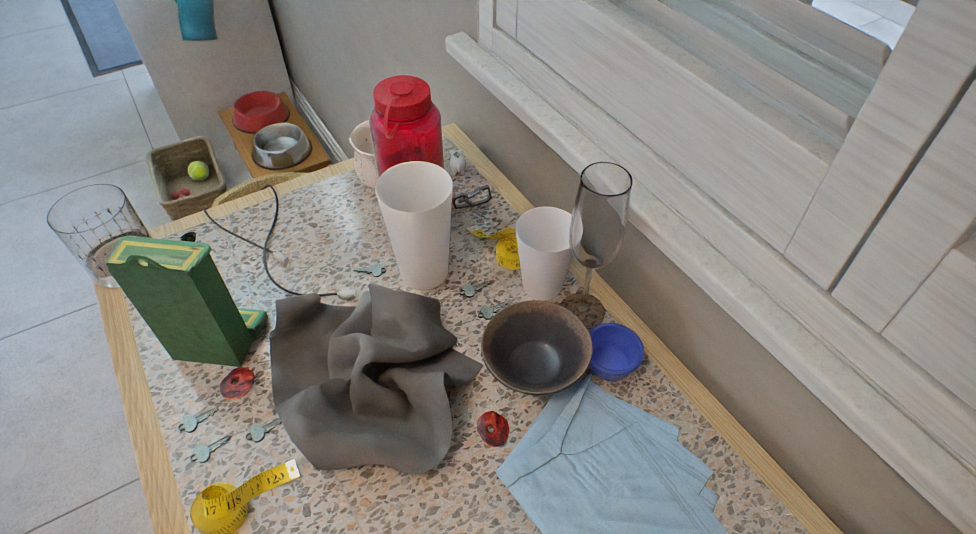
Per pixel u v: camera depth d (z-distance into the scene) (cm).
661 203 66.6
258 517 59.4
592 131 73.3
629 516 59.1
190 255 59.5
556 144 74.6
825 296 53.2
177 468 62.4
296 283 78.9
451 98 105.2
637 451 63.6
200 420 65.7
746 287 58.8
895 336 49.0
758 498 61.4
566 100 75.4
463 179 92.8
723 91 54.8
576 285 79.5
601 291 79.3
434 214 67.7
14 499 135.6
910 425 49.4
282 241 83.8
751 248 58.3
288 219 86.6
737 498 61.3
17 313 169.3
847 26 41.5
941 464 47.3
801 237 53.1
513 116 88.6
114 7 285.9
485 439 64.5
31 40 265.8
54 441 144.7
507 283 79.5
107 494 136.8
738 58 50.9
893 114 42.0
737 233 59.1
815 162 49.0
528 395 68.8
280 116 202.0
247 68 205.9
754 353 63.7
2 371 157.0
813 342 54.7
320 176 93.3
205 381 69.2
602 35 65.4
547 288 75.1
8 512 133.8
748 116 53.0
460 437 65.3
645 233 66.1
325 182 91.9
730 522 59.8
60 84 243.9
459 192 90.9
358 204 88.9
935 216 42.3
